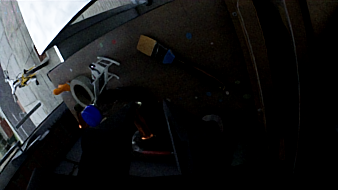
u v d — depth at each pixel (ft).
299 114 0.331
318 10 0.668
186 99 1.376
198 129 0.334
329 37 0.716
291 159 0.519
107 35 1.284
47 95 8.622
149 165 2.061
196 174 0.282
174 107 0.486
